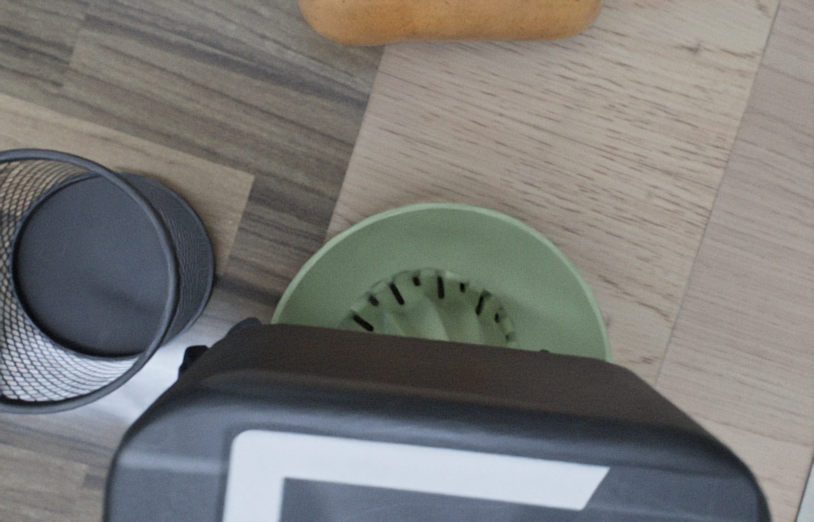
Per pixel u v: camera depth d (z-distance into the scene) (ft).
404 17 0.955
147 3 1.041
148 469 0.181
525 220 1.140
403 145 1.106
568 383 0.219
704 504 0.188
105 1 1.033
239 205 1.072
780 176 1.592
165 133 1.052
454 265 1.038
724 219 1.578
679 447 0.186
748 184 1.582
